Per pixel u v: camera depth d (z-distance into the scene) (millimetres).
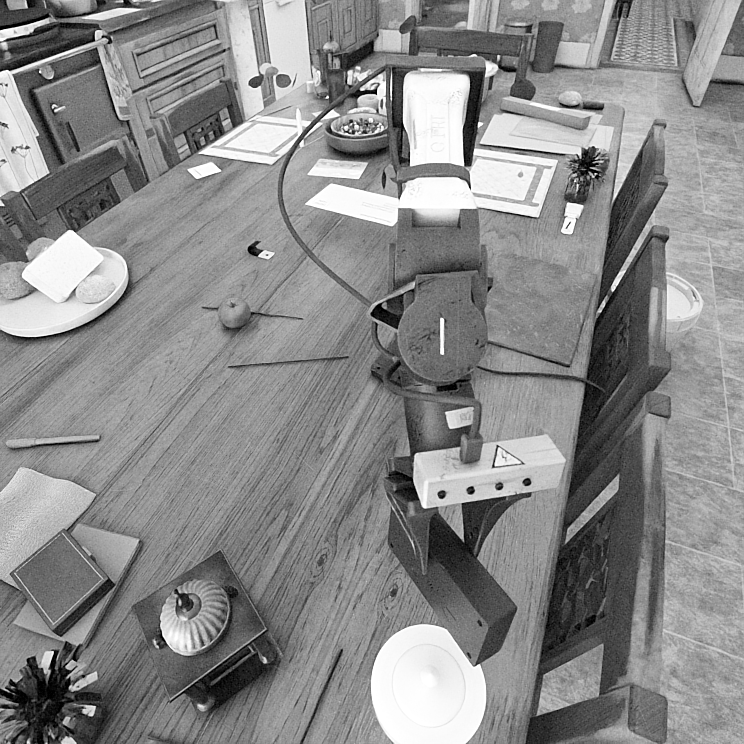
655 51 4764
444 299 311
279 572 600
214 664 432
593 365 1019
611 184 1265
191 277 1043
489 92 1794
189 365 858
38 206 1147
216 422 768
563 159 1377
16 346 910
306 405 785
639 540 496
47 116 2060
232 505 666
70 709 438
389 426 750
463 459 293
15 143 1917
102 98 2278
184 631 427
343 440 735
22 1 2304
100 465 718
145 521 653
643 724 381
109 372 853
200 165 1439
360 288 992
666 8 6147
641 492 535
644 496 525
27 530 625
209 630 433
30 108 2017
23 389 832
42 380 846
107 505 671
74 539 607
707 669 1141
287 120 1654
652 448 568
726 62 3974
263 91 3472
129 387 826
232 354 873
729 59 3953
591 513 1435
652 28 5419
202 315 952
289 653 536
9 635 557
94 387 830
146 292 1012
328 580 591
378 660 452
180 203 1277
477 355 306
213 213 1232
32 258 1010
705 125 3424
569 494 788
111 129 2369
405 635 465
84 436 744
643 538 491
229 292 1000
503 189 1253
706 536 1369
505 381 805
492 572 590
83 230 1203
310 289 995
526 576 585
